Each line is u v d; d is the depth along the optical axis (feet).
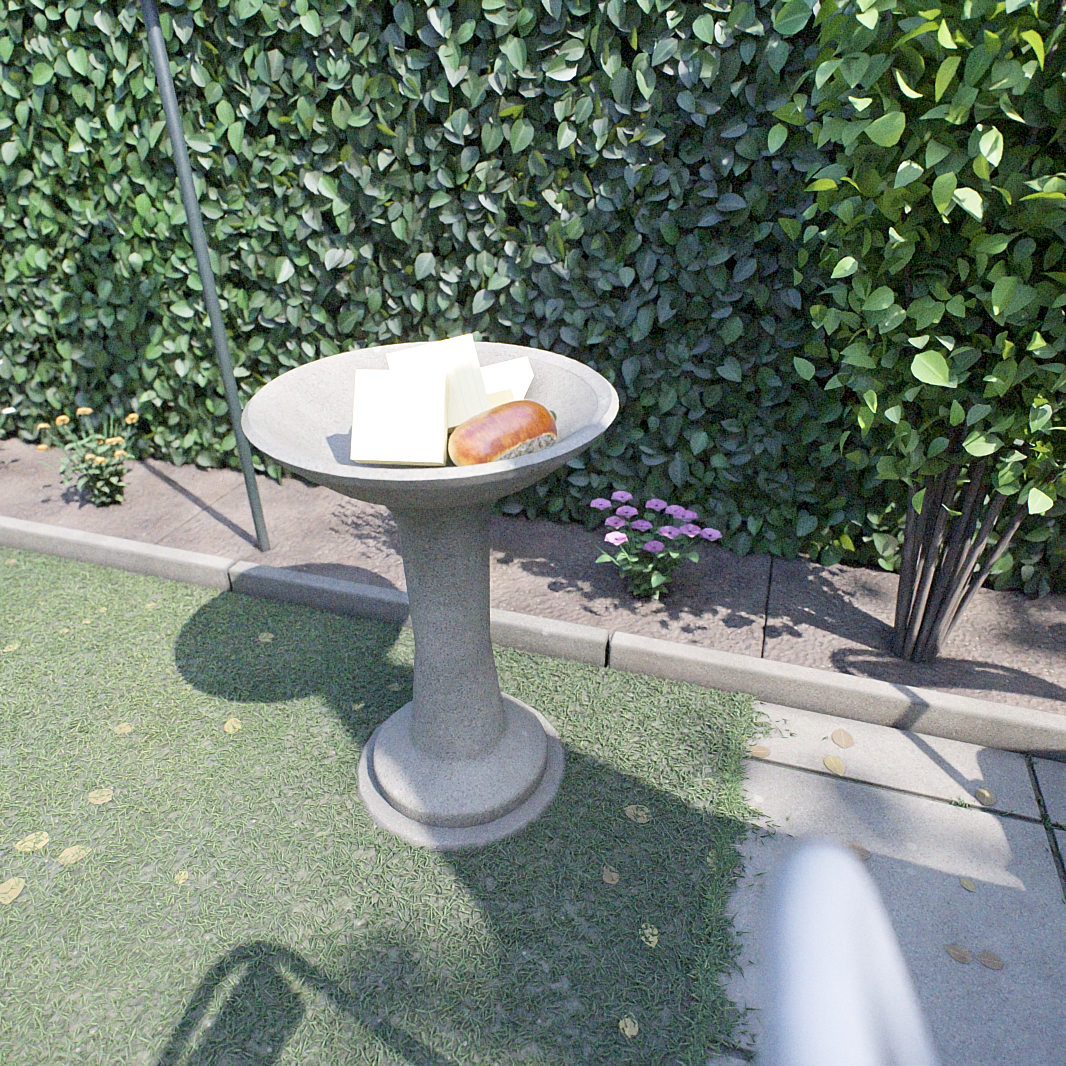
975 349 3.505
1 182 6.471
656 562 5.208
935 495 4.401
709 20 4.282
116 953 3.243
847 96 3.185
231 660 4.883
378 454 2.838
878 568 5.662
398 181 5.276
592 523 6.092
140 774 4.082
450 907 3.410
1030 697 4.479
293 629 5.163
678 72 4.509
